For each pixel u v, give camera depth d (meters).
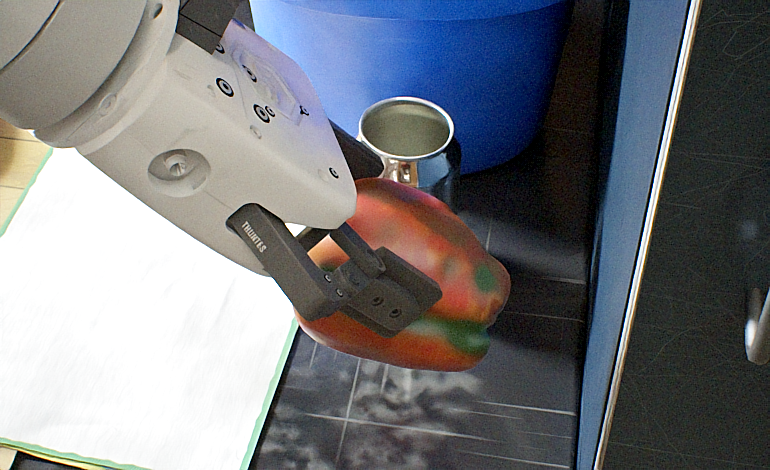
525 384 0.794
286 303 0.834
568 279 0.854
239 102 0.467
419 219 0.562
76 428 0.764
